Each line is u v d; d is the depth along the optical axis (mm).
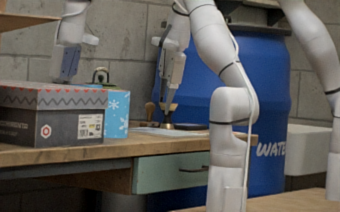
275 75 3282
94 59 3277
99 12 3277
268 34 3285
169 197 3297
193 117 3242
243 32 3241
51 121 2206
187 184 2660
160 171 2546
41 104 2166
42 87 2214
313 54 2881
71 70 2758
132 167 2472
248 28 3219
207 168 2660
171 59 2825
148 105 2957
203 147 2708
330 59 2890
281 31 3296
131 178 2473
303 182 4291
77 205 3267
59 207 3190
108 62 3342
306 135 3707
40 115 2172
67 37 2694
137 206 3557
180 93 3260
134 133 2732
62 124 2240
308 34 2870
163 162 2554
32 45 3015
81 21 2701
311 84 4266
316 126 4254
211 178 2372
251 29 3222
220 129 2349
